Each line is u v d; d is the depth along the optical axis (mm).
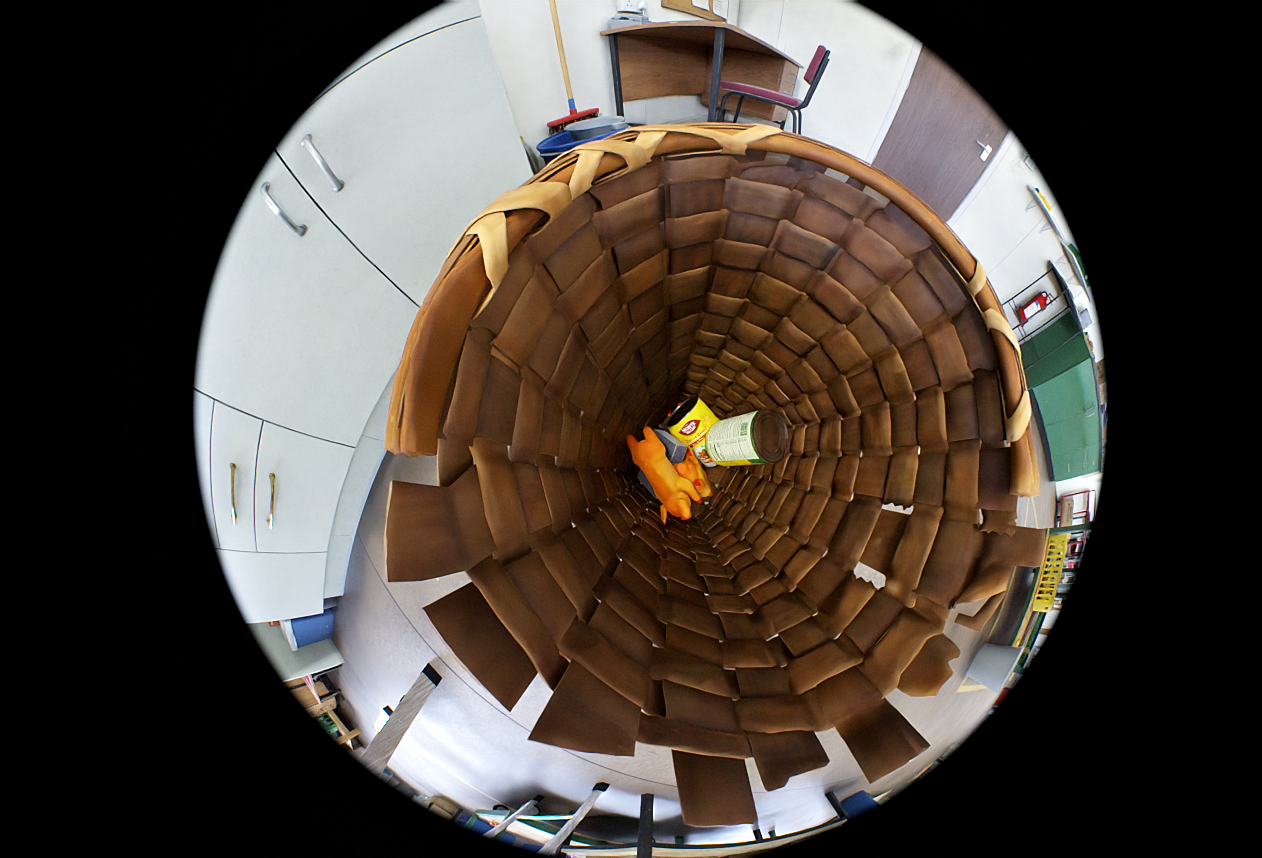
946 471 89
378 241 213
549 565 96
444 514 57
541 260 107
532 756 216
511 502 94
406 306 353
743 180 118
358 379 311
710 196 132
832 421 240
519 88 344
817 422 269
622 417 308
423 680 242
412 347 56
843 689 50
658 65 495
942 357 97
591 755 245
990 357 56
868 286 135
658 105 813
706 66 587
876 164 816
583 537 146
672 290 215
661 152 88
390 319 331
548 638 61
